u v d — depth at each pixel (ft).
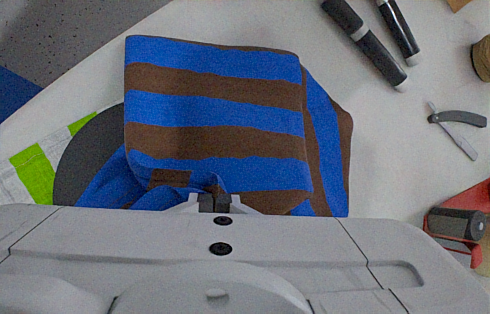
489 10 1.311
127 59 0.649
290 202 0.620
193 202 0.511
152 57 0.665
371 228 0.403
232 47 0.746
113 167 0.616
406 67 1.037
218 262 0.221
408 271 0.317
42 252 0.277
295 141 0.703
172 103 0.655
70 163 0.621
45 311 0.171
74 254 0.281
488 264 1.064
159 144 0.628
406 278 0.304
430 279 0.289
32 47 2.609
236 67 0.736
